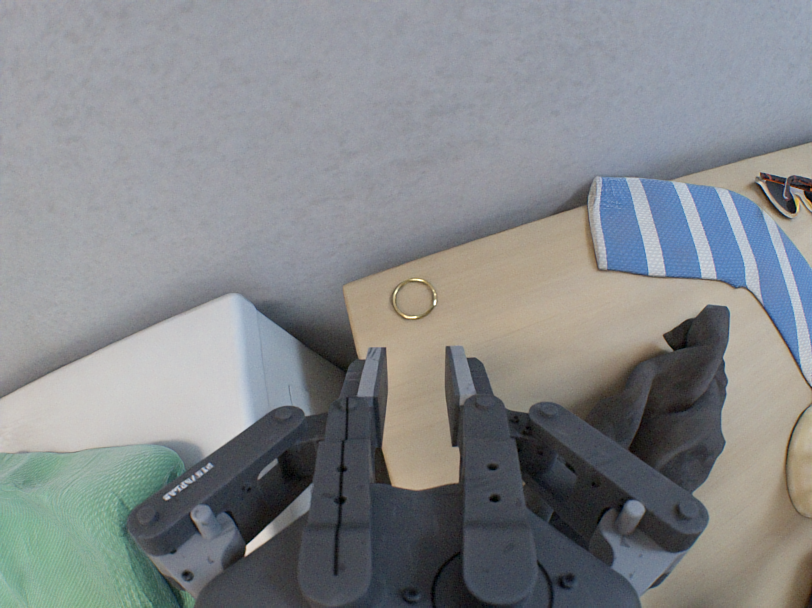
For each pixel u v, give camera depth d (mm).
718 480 144
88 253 158
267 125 137
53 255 147
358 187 188
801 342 153
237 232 189
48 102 83
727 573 117
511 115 166
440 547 59
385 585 50
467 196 218
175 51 94
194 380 190
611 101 166
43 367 239
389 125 156
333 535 54
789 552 104
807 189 179
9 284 146
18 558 124
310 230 207
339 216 204
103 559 106
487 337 210
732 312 180
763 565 109
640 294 200
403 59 127
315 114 140
